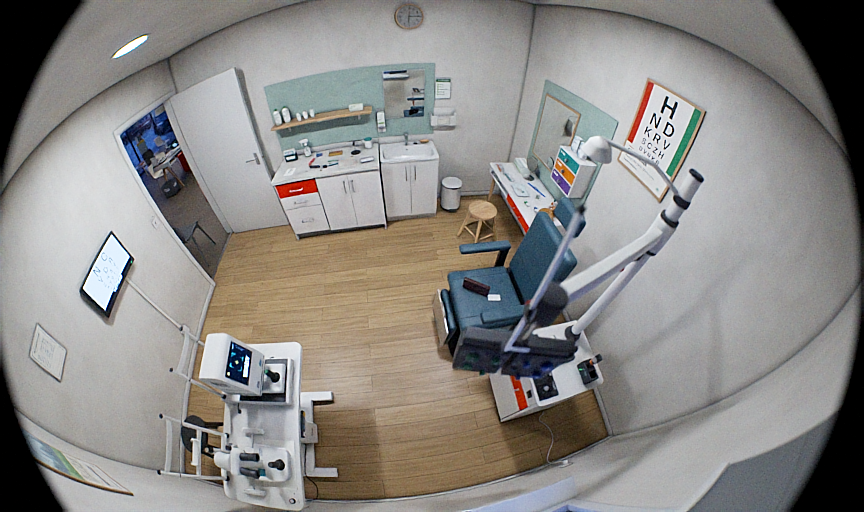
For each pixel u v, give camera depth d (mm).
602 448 1314
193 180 4162
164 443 1137
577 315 2140
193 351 1923
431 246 2886
